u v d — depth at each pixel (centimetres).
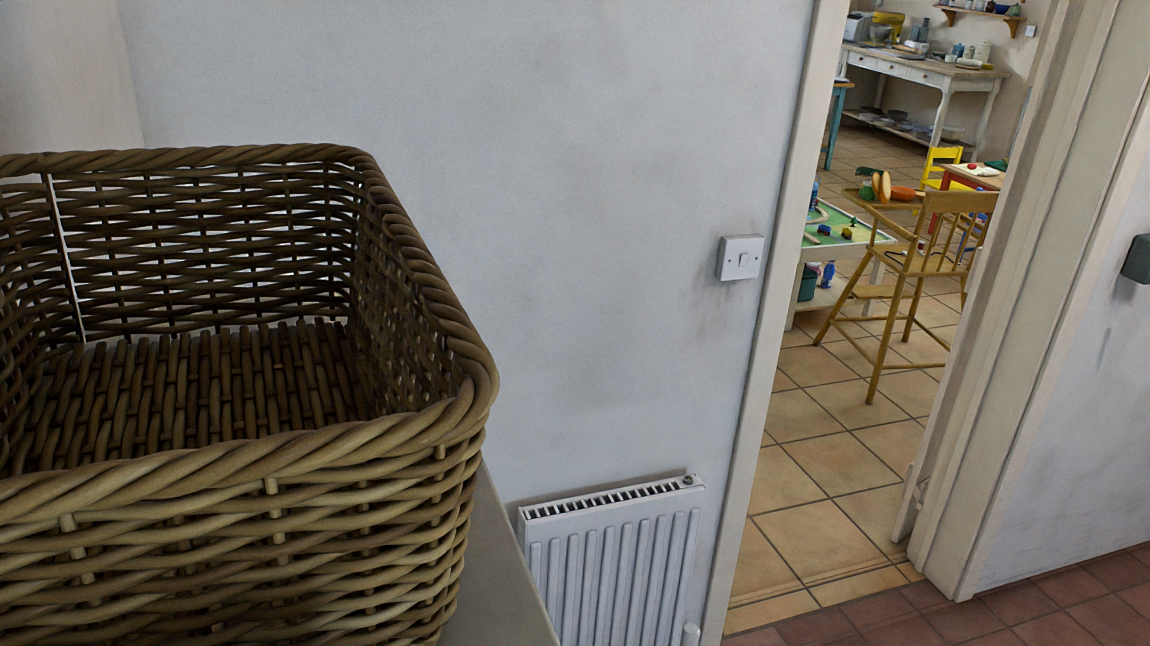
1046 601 247.6
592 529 161.0
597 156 134.0
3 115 53.6
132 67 103.9
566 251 140.1
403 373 33.3
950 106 775.6
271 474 20.1
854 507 282.5
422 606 25.8
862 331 411.4
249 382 40.9
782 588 244.8
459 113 122.3
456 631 28.4
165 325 46.8
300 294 46.6
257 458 19.6
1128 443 242.1
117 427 36.6
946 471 240.7
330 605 24.0
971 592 244.2
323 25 109.9
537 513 156.8
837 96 669.5
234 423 37.6
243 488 20.3
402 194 124.7
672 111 135.4
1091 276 195.2
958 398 233.4
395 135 120.2
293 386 40.8
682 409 167.4
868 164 725.4
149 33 102.9
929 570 251.8
